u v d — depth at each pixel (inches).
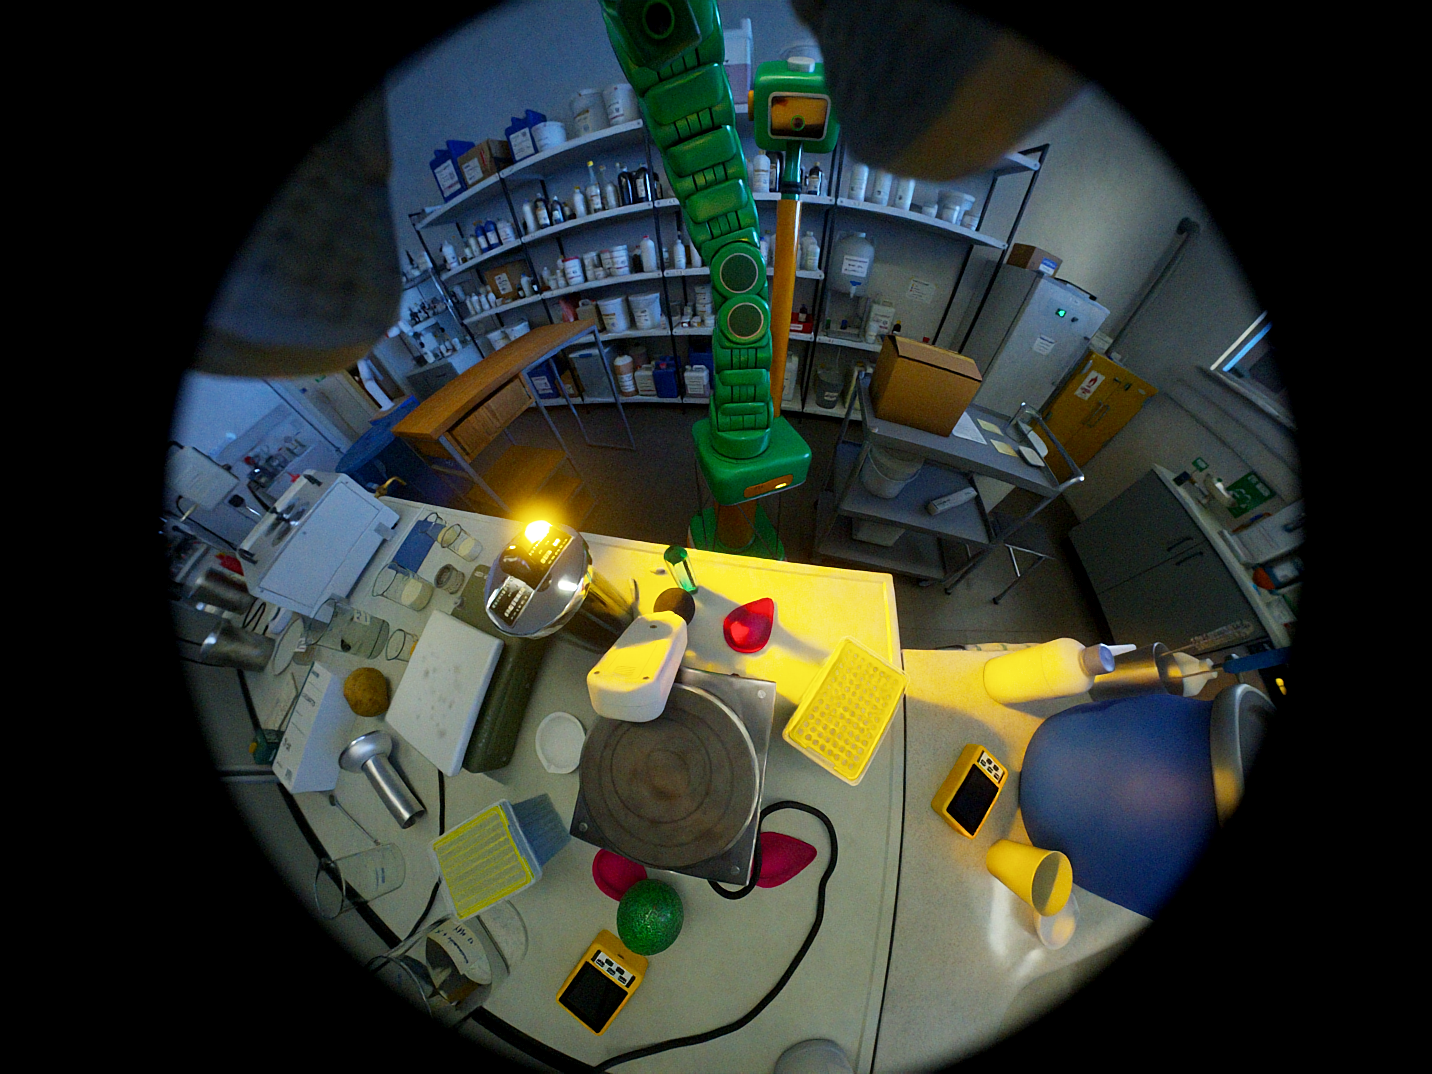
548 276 58.18
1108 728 5.48
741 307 15.17
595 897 6.57
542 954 4.41
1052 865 4.39
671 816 6.15
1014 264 34.78
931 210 31.78
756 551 46.21
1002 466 25.69
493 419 32.77
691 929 6.03
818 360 80.66
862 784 9.76
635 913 5.02
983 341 49.49
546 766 9.46
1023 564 53.01
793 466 27.92
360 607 13.74
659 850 5.49
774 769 10.50
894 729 11.04
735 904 6.79
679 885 7.28
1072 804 4.98
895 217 41.40
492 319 72.89
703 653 13.89
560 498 54.23
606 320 63.41
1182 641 19.20
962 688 11.83
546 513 51.91
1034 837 5.96
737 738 7.62
